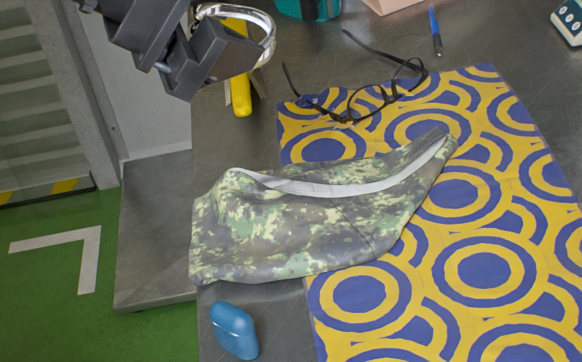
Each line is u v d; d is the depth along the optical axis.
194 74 0.474
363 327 0.735
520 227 0.799
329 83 1.059
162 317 2.001
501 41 1.068
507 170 0.868
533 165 0.867
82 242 2.272
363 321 0.740
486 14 1.128
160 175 2.348
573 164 0.859
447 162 0.894
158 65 0.485
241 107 0.915
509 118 0.937
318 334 0.738
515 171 0.864
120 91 2.347
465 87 0.999
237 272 0.787
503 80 0.997
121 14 0.489
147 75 2.324
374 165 0.896
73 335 2.004
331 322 0.745
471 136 0.923
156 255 2.086
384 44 1.111
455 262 0.778
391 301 0.753
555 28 1.070
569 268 0.748
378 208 0.843
